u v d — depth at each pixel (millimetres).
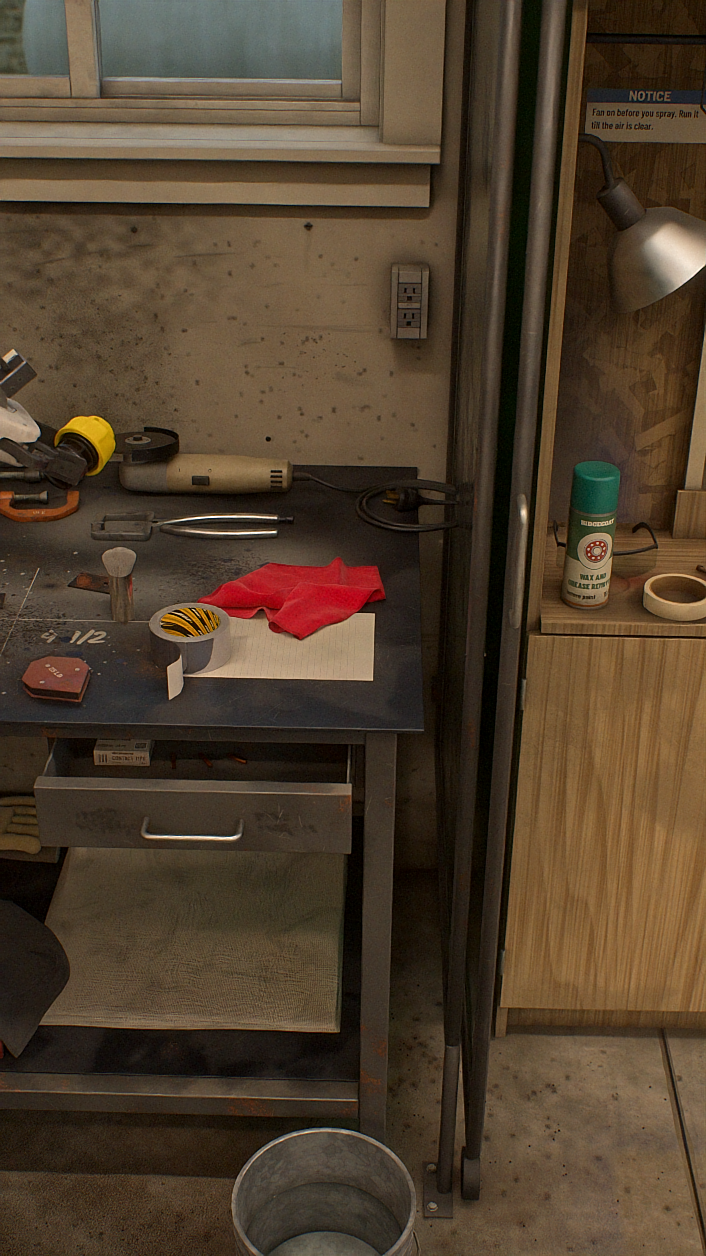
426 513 2490
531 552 2056
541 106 1427
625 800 2227
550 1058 2454
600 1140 2306
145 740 1912
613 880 2301
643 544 2295
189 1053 2175
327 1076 2139
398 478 2376
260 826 1750
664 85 2017
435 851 2833
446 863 2336
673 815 2238
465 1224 2170
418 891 2817
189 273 2300
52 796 1736
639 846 2268
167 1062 2159
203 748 1937
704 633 2084
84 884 2488
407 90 2144
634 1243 2144
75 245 2283
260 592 2027
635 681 2125
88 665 1847
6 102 2288
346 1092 2114
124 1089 2114
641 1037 2496
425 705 2675
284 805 1735
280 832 1754
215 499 2301
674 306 2166
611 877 2298
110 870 2522
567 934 2356
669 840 2261
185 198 2227
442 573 2524
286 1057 2170
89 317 2338
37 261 2296
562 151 1789
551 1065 2440
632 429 2261
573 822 2249
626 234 1940
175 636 1844
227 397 2398
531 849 2276
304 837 1757
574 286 2155
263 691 1825
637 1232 2160
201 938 2380
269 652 1904
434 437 2423
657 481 2302
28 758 2752
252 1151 2281
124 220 2262
